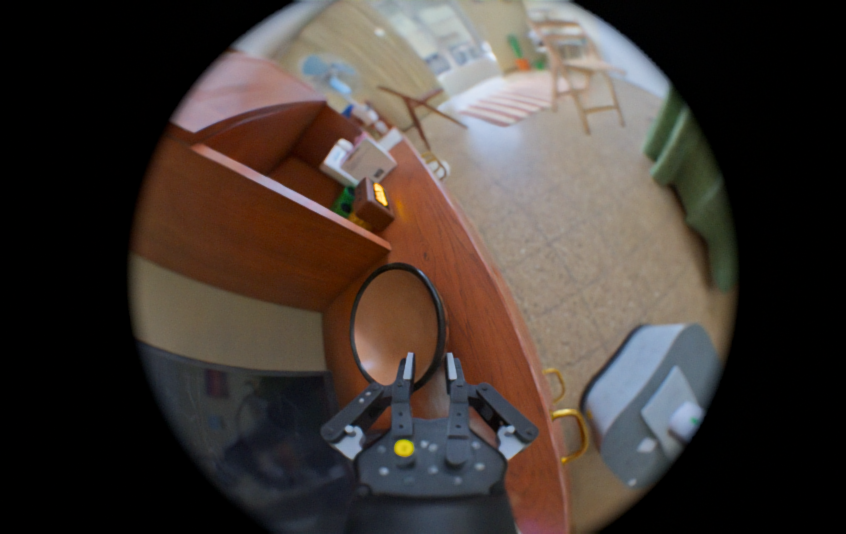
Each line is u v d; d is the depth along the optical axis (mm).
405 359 141
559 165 641
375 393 93
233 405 57
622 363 258
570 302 513
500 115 988
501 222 777
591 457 190
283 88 133
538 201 685
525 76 982
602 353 374
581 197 552
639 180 329
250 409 75
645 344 197
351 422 66
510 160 833
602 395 245
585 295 481
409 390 109
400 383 104
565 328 498
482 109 1154
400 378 116
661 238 259
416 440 62
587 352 415
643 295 309
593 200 511
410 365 128
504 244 741
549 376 474
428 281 147
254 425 65
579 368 413
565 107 633
